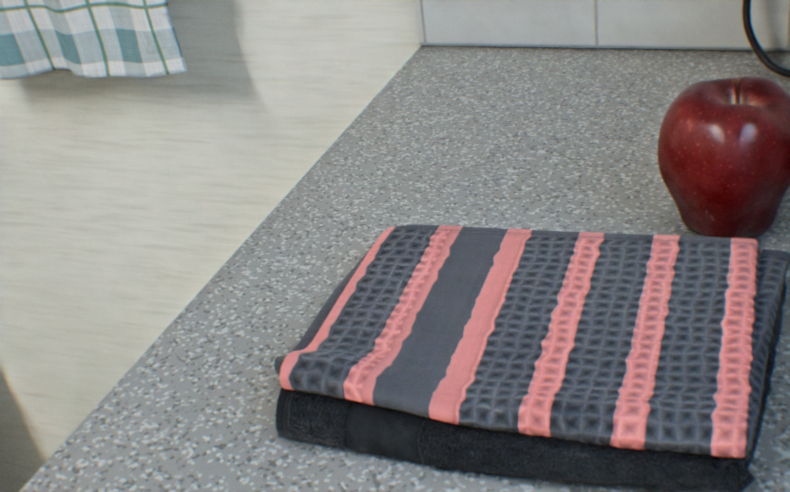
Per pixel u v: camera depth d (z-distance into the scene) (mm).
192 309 643
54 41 1048
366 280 597
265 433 536
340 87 1048
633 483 467
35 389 1426
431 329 550
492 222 694
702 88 616
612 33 925
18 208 1272
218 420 549
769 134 590
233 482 508
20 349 1396
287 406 522
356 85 1041
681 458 463
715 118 595
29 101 1185
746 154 589
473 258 605
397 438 505
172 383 581
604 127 799
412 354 532
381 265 609
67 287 1311
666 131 619
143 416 559
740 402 472
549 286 571
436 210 716
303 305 634
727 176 595
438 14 969
